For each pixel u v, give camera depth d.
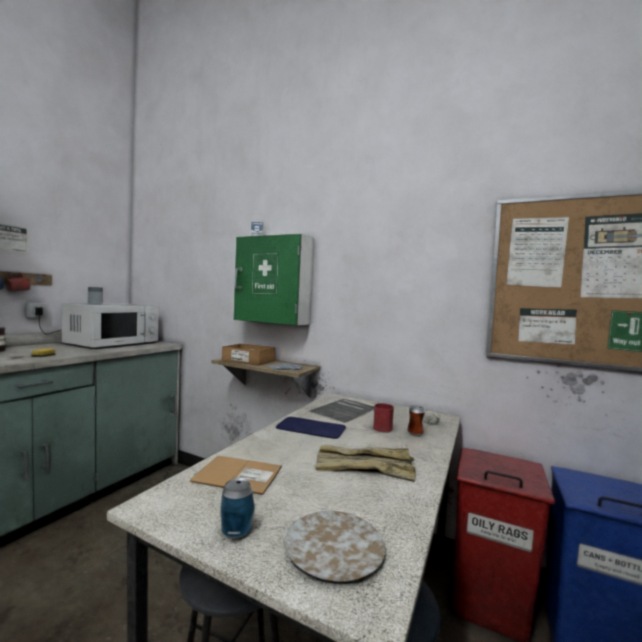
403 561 0.693
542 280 1.481
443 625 1.333
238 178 2.217
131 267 2.717
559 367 1.477
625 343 1.361
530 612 1.252
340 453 1.176
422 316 1.729
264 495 0.906
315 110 1.958
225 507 0.734
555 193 1.464
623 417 1.383
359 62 1.833
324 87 1.929
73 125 2.277
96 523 1.828
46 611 1.305
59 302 2.279
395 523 0.814
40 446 1.710
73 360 1.809
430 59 1.672
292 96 2.022
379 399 1.842
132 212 2.693
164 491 0.900
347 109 1.872
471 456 1.516
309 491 0.935
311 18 1.952
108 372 2.007
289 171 2.047
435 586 1.522
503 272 1.548
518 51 1.506
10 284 1.965
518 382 1.548
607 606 1.141
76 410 1.857
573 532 1.175
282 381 2.114
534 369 1.519
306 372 1.834
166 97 2.490
